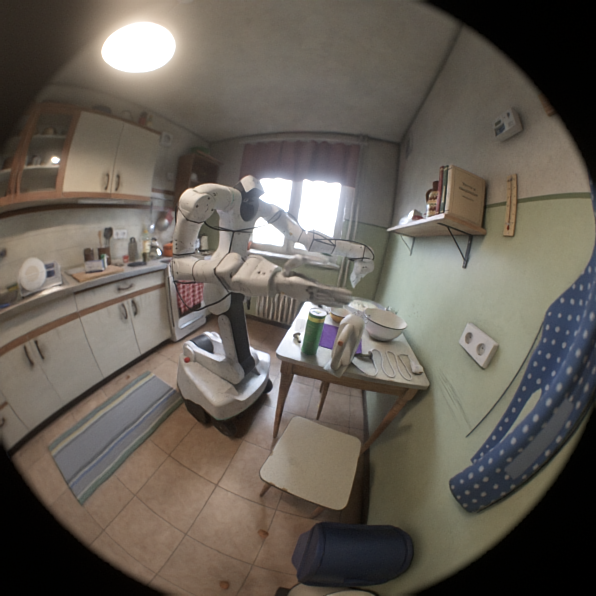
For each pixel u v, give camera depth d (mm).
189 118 1226
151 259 1469
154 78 515
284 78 762
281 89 894
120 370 1051
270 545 316
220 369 918
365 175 1569
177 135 1375
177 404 1000
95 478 285
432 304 703
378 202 1621
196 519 368
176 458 650
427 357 639
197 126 1416
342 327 593
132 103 696
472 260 446
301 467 468
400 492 372
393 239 1520
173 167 1543
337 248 874
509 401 182
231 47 422
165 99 821
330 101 981
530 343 173
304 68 642
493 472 86
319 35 333
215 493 533
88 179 618
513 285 254
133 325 1130
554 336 104
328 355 689
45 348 423
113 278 878
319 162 1557
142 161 975
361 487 622
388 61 411
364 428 1019
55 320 507
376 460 681
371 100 845
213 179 1995
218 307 788
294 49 469
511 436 98
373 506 448
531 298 189
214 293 777
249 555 249
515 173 188
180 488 497
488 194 332
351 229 1789
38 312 389
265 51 488
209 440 827
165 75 529
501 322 284
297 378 1506
